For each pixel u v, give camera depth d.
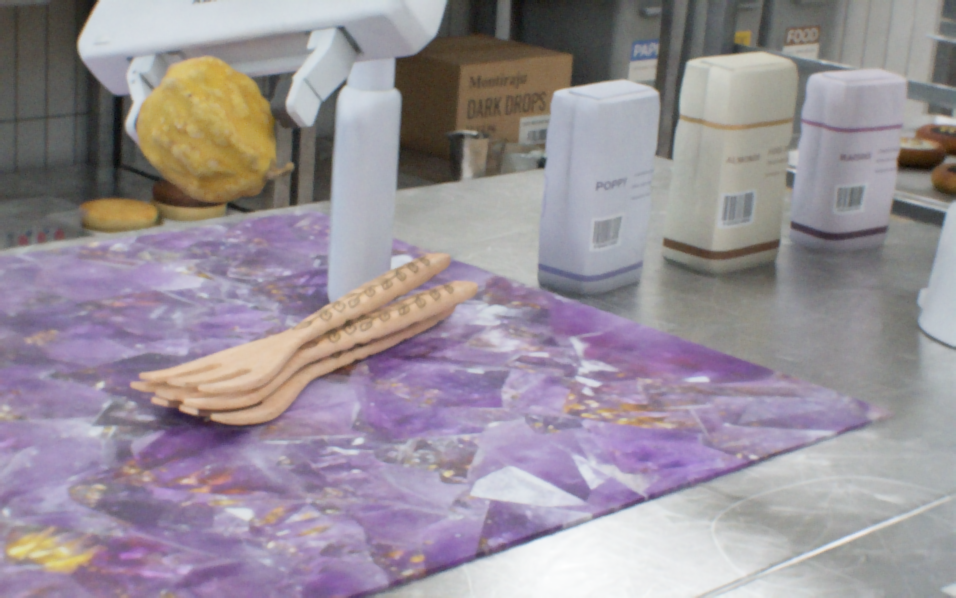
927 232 1.691
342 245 1.311
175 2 0.987
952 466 1.133
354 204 1.302
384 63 1.310
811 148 1.589
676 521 1.023
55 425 1.083
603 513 1.024
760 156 1.497
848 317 1.417
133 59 0.996
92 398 1.129
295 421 1.117
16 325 1.249
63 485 1.002
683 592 0.938
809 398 1.225
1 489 0.991
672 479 1.073
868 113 1.572
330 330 1.206
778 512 1.045
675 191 1.509
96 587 0.890
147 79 0.981
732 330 1.364
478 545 0.967
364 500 1.012
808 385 1.250
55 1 4.267
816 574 0.970
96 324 1.263
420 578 0.931
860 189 1.591
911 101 5.595
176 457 1.051
